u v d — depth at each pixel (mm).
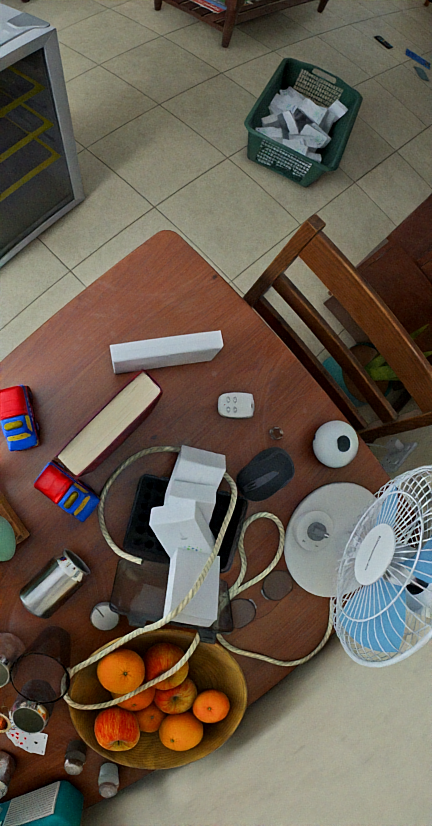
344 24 1645
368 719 509
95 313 772
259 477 724
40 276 1545
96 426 542
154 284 775
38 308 1538
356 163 1580
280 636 743
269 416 763
